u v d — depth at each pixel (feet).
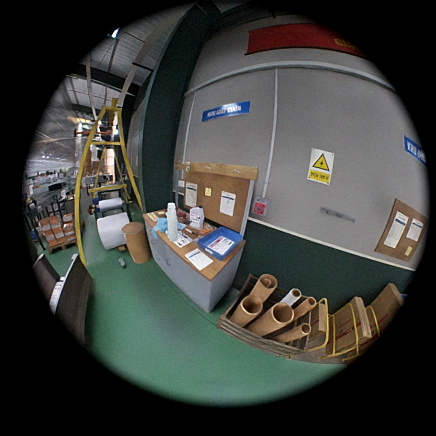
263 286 2.312
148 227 3.689
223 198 3.380
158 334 1.586
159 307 2.601
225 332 2.110
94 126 1.870
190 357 1.130
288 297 2.140
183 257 2.279
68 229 2.365
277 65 1.444
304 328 1.134
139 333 1.316
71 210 5.161
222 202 3.430
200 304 2.766
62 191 3.375
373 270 1.001
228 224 3.462
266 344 1.282
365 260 1.256
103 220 3.847
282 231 2.714
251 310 2.239
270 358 1.098
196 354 1.274
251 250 3.366
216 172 3.277
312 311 1.916
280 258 2.843
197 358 1.142
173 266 3.009
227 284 3.346
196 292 2.585
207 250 2.539
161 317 2.244
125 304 2.054
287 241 2.666
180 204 5.085
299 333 1.018
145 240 4.601
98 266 2.797
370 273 1.057
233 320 2.137
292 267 2.649
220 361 1.128
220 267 2.186
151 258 4.901
